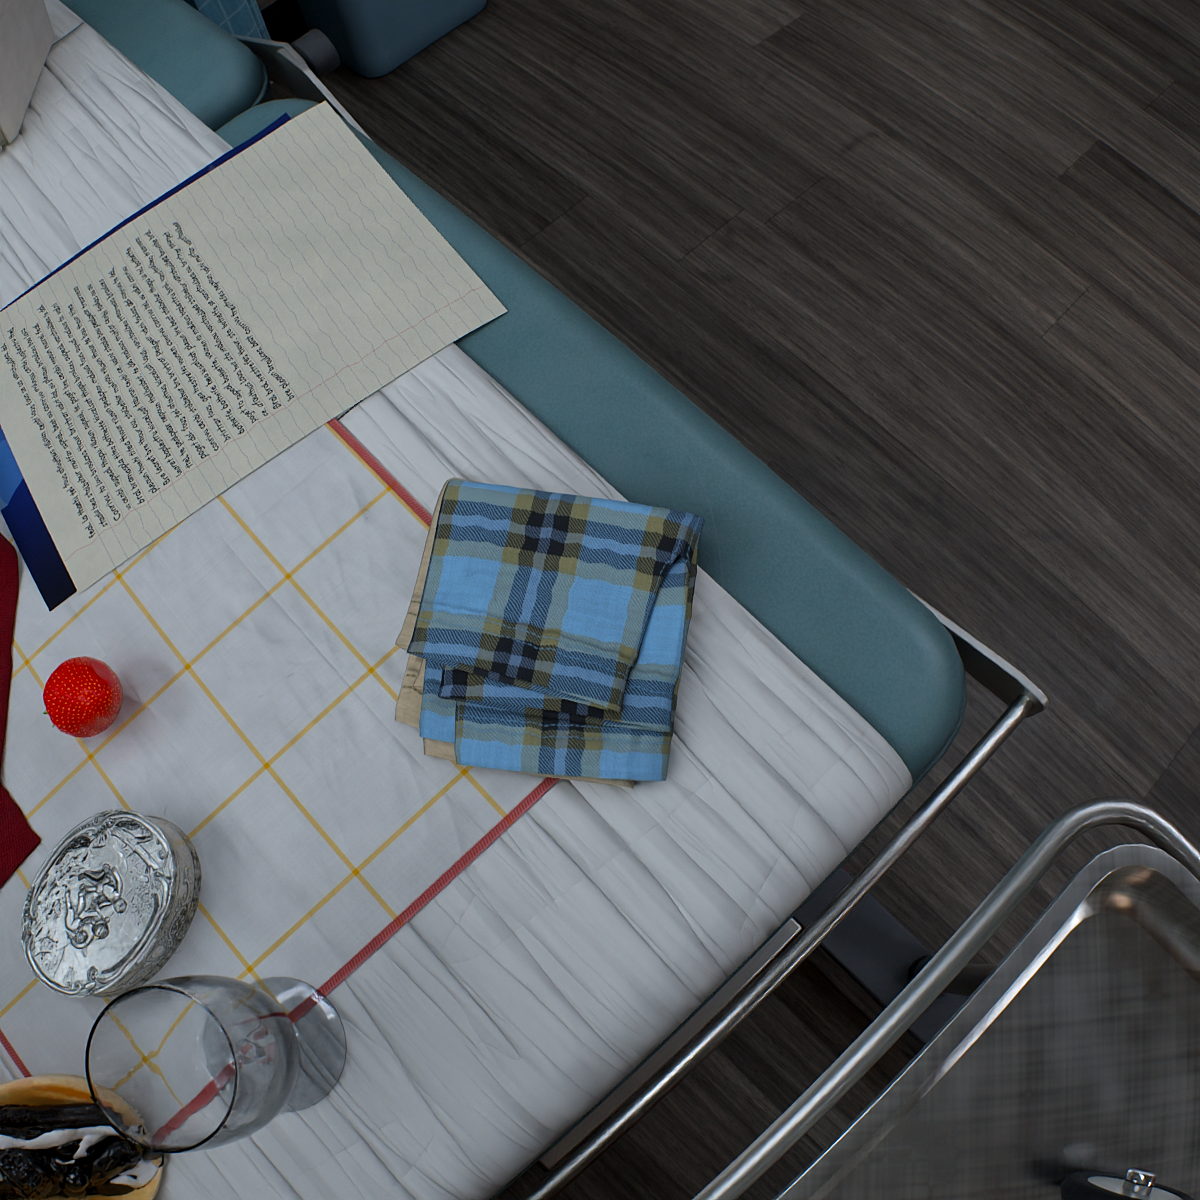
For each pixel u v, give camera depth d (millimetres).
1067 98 1616
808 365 1450
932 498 1371
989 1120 300
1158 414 1397
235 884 459
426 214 589
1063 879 1190
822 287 1495
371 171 601
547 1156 1012
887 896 1200
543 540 483
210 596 509
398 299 563
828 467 1394
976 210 1534
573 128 1628
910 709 475
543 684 460
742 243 1529
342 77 1708
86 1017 439
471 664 465
